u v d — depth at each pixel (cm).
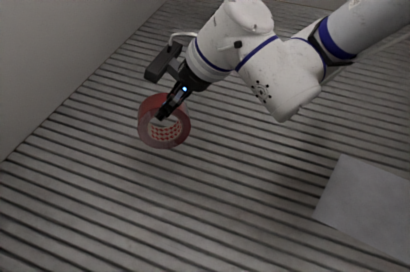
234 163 111.9
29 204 102.6
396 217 98.3
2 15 105.0
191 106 130.3
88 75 142.6
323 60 86.1
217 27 85.9
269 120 124.8
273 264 90.8
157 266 90.7
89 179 109.6
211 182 107.1
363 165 110.7
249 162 112.3
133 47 157.0
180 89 96.1
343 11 82.7
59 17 124.3
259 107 129.5
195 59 90.5
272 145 116.9
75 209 101.3
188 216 100.3
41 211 101.0
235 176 108.5
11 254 93.3
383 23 76.5
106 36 148.3
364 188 104.9
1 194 105.1
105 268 89.5
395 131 121.0
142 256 91.6
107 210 101.0
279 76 80.7
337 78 140.4
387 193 103.6
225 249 92.6
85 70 140.6
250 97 133.3
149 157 114.0
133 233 96.0
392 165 110.9
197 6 181.7
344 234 95.1
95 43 143.1
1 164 112.8
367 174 108.4
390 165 111.1
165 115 97.0
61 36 126.6
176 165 111.7
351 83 138.2
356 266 89.1
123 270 90.4
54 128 123.4
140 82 140.2
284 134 120.3
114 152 116.7
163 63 97.2
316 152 114.7
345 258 90.9
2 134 112.0
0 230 97.8
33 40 116.3
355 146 116.7
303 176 108.2
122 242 94.3
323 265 89.8
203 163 112.1
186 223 97.9
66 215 100.0
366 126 122.3
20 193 106.7
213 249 92.6
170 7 181.3
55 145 118.0
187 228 97.1
